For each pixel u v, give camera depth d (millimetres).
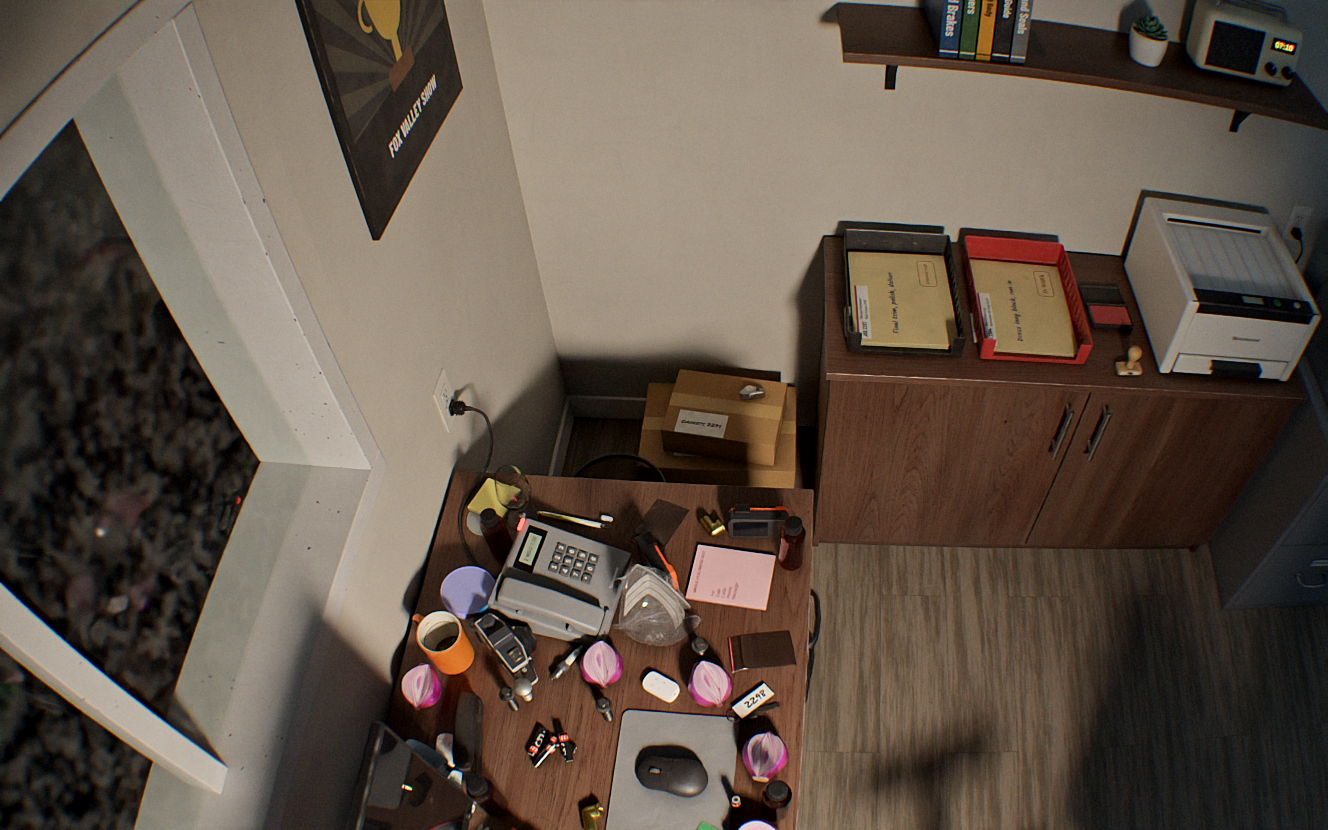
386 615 1474
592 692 1450
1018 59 1481
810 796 1994
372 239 1368
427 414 1648
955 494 2161
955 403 1905
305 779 1157
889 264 2042
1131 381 1789
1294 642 2057
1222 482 2006
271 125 1033
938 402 1909
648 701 1433
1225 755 1890
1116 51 1535
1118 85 1464
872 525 2303
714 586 1556
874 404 1939
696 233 2207
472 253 1846
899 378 1848
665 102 1922
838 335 1931
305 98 1109
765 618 1517
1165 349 1751
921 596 2318
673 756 1363
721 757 1356
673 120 1957
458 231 1754
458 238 1757
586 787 1341
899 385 1882
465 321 1830
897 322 1920
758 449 2343
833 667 2211
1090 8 1572
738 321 2426
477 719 1418
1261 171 1773
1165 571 2274
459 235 1762
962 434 1982
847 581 2369
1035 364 1840
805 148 1973
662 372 2620
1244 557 2060
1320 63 1502
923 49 1528
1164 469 1994
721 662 1470
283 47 1030
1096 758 1957
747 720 1399
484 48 1802
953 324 1906
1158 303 1790
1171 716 1993
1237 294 1625
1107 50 1536
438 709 1440
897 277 2012
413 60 1418
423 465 1637
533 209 2201
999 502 2168
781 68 1819
